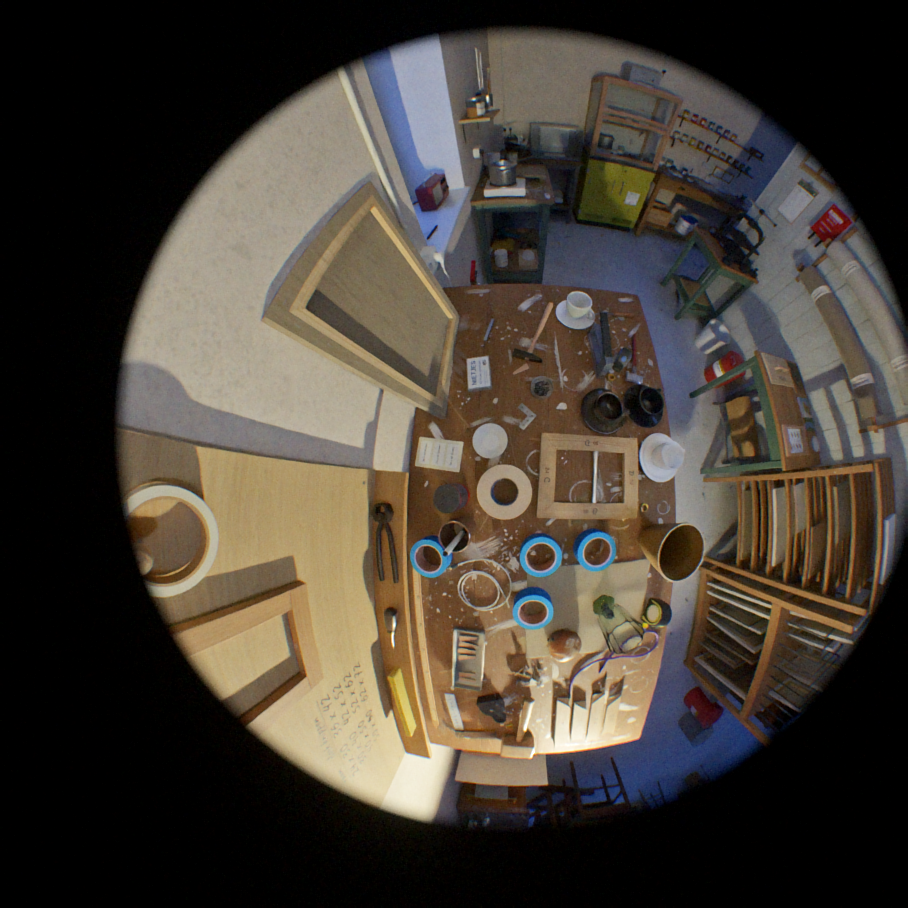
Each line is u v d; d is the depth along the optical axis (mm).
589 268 1924
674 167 1282
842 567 363
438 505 488
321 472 271
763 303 1059
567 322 701
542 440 601
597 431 609
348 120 130
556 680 442
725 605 1043
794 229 570
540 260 1452
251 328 149
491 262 1633
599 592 513
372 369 353
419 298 506
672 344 1705
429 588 521
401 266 418
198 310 80
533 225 2135
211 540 86
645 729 851
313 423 272
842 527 403
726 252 1078
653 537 450
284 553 181
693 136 918
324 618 214
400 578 366
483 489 543
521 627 494
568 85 745
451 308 653
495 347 691
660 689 984
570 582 524
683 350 1692
